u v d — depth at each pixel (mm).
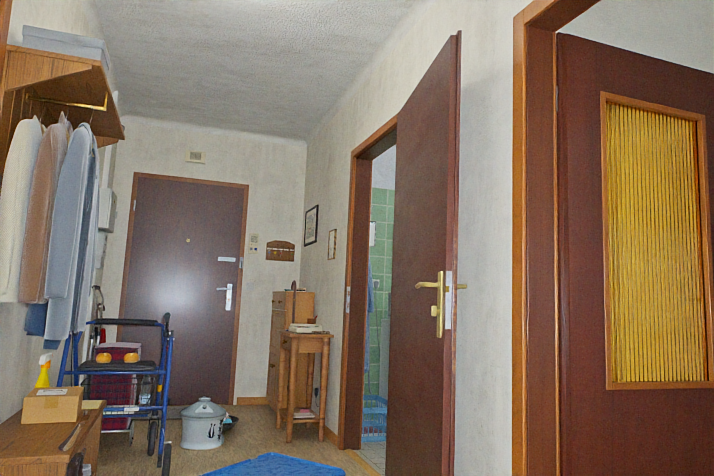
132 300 4590
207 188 4910
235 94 4160
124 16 3069
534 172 1842
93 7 2982
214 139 5017
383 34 3138
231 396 4783
